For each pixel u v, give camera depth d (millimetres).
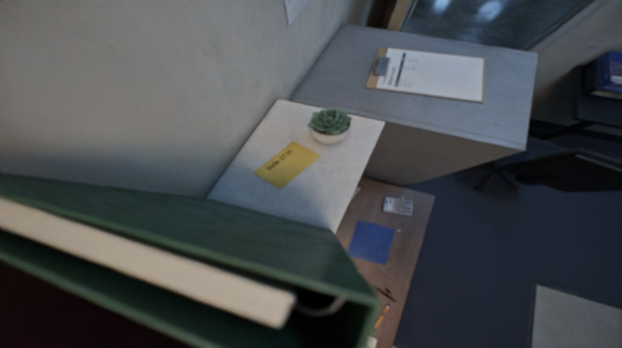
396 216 968
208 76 262
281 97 491
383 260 892
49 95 143
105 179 203
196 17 213
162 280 78
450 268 1498
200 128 291
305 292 125
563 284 1438
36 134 145
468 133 482
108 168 201
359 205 994
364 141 416
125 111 192
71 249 83
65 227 87
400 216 968
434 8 2699
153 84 204
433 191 1729
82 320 113
